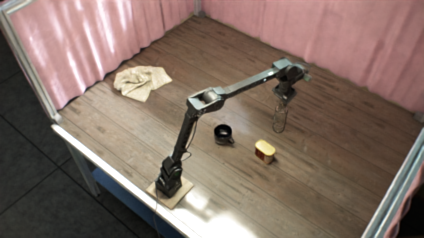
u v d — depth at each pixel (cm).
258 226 171.1
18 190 287.1
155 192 181.7
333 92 223.7
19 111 339.0
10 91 355.5
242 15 252.9
